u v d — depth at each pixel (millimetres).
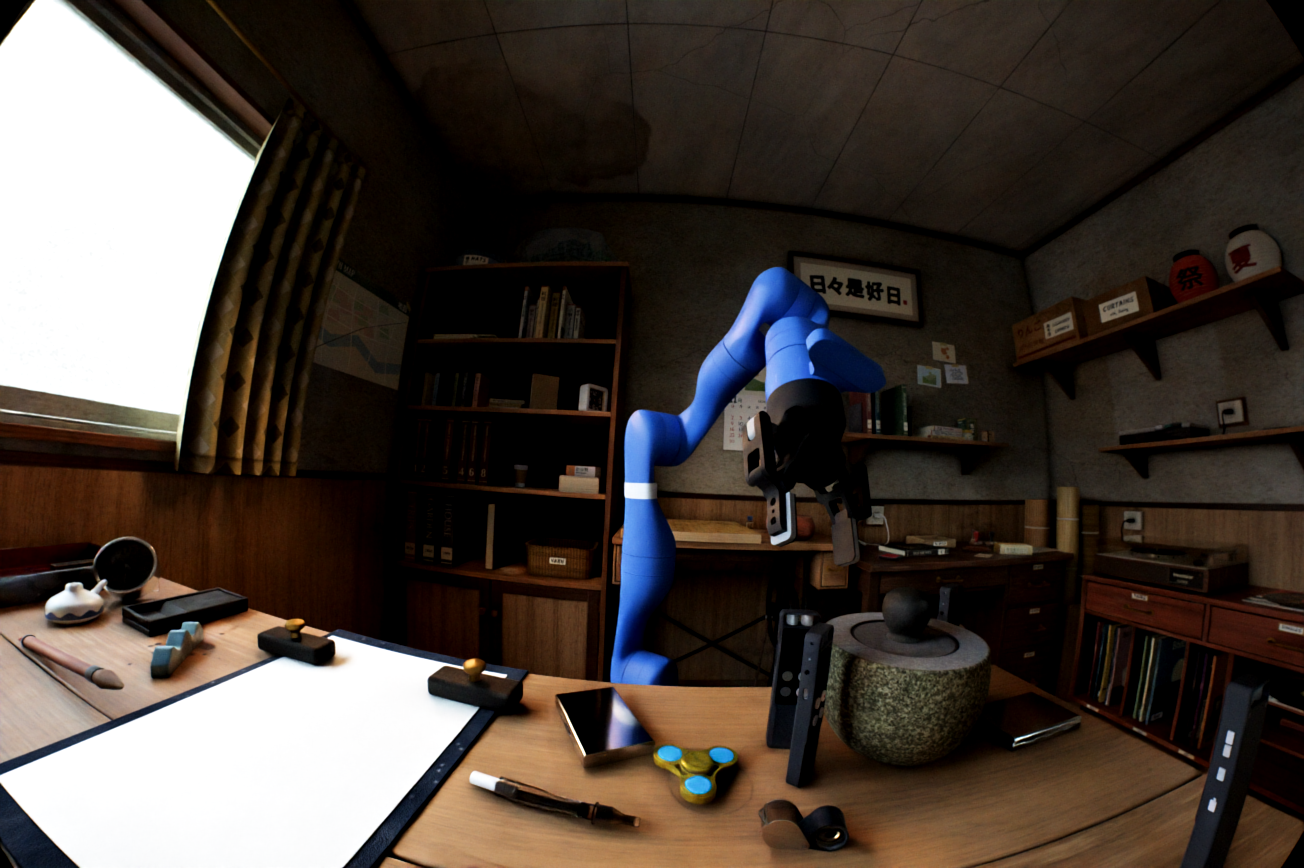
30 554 277
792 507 280
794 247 1805
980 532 1632
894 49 903
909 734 216
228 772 155
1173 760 152
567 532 1667
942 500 1653
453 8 848
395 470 1447
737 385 535
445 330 1684
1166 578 777
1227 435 709
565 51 1045
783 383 354
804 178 1606
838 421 334
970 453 1611
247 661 287
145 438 508
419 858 147
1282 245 541
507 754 253
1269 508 630
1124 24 544
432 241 1549
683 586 1644
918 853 153
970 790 194
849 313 1737
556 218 1846
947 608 333
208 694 217
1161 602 767
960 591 347
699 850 175
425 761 223
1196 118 670
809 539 1334
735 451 1703
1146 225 1029
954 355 1730
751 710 338
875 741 230
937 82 976
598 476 1534
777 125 1323
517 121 1353
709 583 1643
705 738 293
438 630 1353
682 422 663
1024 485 1651
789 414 336
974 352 1732
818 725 243
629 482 645
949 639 271
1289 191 481
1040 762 201
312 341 915
